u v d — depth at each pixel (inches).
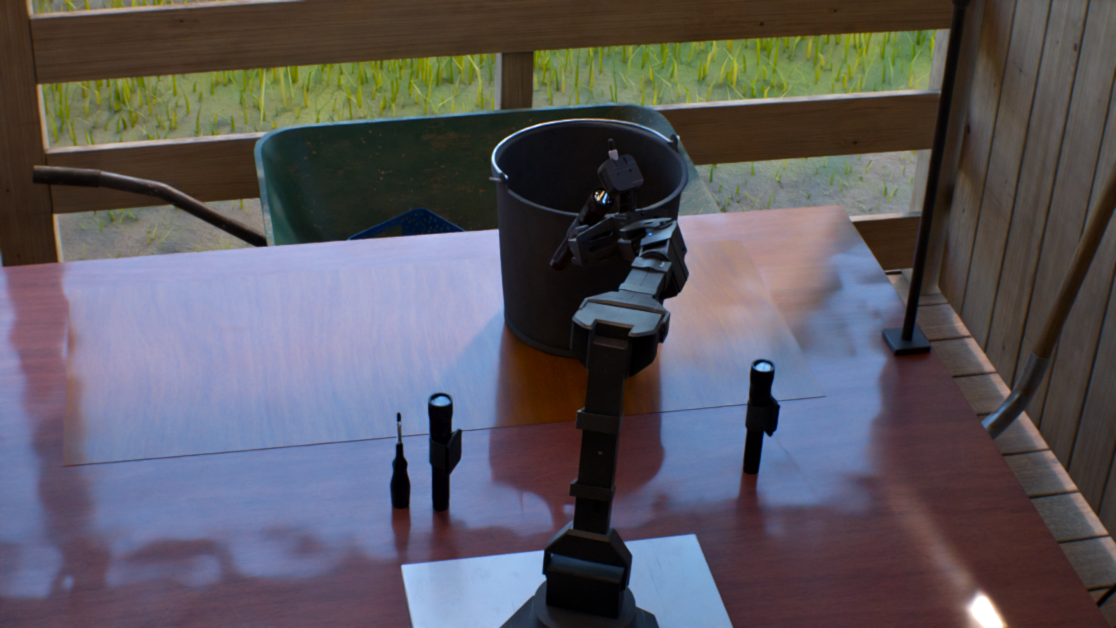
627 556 83.67
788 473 100.81
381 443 101.71
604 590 83.98
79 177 140.15
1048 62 142.79
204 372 106.66
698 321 113.25
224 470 99.09
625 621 84.64
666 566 92.86
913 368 109.86
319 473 99.23
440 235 120.83
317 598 90.80
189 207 142.31
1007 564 94.85
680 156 109.16
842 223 124.20
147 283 114.58
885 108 157.80
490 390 106.30
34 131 141.69
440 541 94.89
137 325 110.51
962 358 161.63
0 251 146.86
